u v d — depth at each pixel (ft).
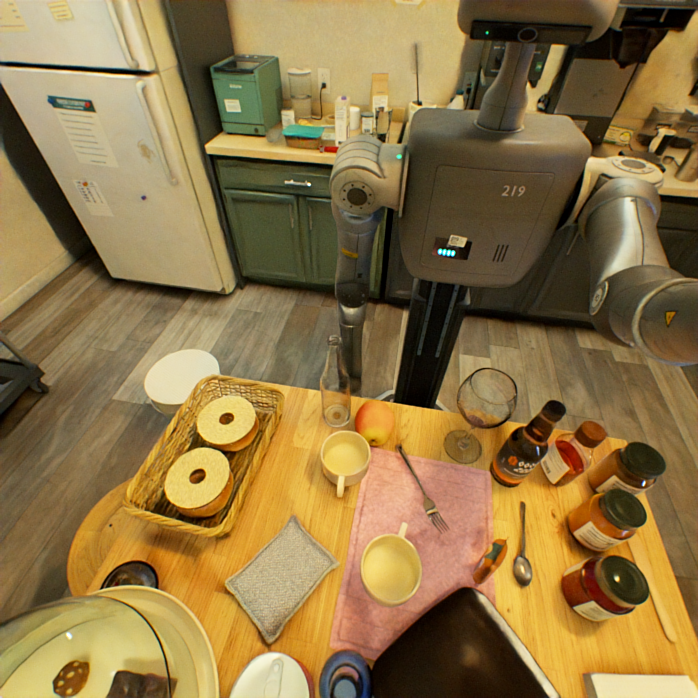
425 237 2.248
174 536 1.976
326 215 6.590
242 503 1.983
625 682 1.526
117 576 1.777
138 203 6.334
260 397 2.600
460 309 3.383
